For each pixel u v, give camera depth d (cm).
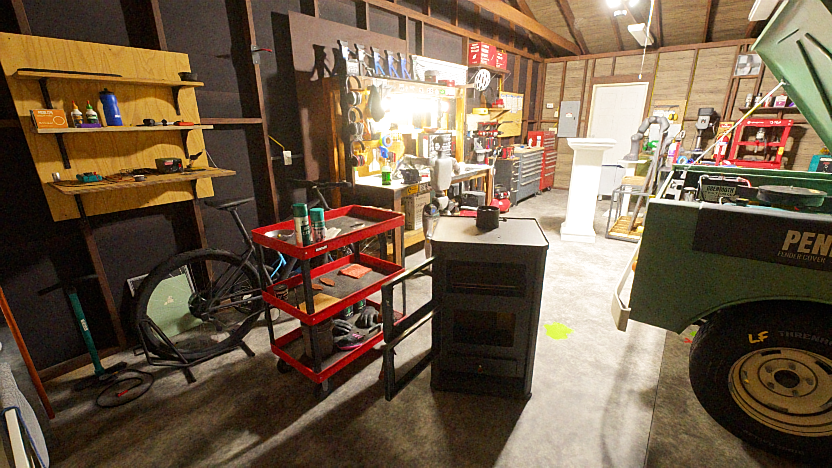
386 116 386.9
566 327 256.5
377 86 321.3
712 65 568.3
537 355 226.5
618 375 208.1
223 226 279.0
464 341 196.7
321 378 181.8
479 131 548.8
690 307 157.4
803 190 201.2
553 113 735.5
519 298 174.2
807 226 127.5
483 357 186.5
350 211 235.9
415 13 393.6
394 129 386.4
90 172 190.2
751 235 137.1
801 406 152.1
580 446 163.1
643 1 516.1
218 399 192.0
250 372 212.7
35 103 180.6
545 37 524.8
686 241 152.2
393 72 382.8
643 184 422.7
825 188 236.4
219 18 249.5
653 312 167.2
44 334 207.3
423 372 212.0
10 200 187.0
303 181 264.4
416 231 382.6
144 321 193.7
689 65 585.5
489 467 153.6
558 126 727.7
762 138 523.9
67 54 186.4
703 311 154.7
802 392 153.0
